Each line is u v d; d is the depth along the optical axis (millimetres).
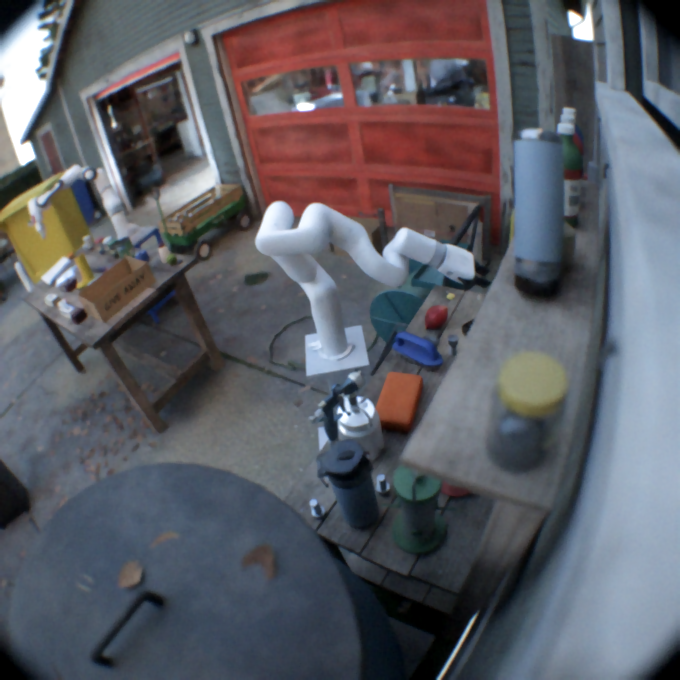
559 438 410
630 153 254
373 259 1096
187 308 2261
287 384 2416
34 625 337
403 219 3108
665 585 56
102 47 3522
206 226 3738
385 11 2247
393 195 3052
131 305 1857
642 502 74
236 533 449
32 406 2662
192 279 3589
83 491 522
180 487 511
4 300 4554
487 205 2679
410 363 1203
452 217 2872
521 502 373
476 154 2747
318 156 3514
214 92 3381
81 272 2063
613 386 296
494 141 2585
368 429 906
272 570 405
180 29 2955
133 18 3033
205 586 392
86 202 5727
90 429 2381
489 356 523
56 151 5774
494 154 2656
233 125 3540
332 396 826
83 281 2114
